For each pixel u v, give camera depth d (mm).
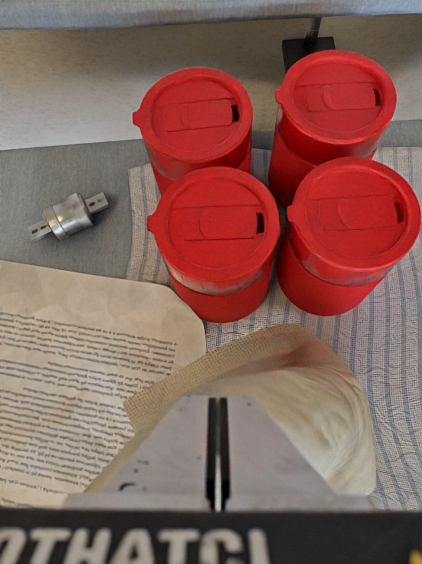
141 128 272
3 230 373
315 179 256
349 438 227
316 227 251
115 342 335
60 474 308
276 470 86
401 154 377
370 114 270
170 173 283
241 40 537
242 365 315
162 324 338
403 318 333
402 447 304
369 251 243
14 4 317
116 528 53
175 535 52
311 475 85
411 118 690
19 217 377
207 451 94
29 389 328
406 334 329
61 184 385
